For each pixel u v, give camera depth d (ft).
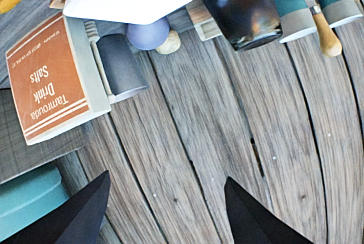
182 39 1.551
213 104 1.577
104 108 0.726
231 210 0.348
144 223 1.821
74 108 0.644
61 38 0.626
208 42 1.521
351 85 1.384
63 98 0.645
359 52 1.287
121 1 0.586
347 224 1.476
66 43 0.626
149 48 0.935
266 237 0.233
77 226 0.248
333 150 1.443
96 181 0.334
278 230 0.240
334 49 0.683
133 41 0.892
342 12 0.833
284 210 1.578
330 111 1.413
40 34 0.632
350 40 1.292
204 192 1.746
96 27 0.909
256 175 1.587
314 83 1.413
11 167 0.881
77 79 0.634
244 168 1.597
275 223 0.255
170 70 1.599
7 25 0.518
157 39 0.887
